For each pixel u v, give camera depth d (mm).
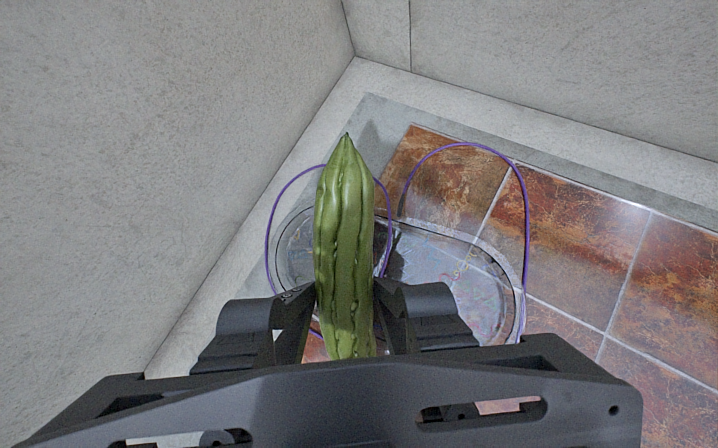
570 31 223
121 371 281
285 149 348
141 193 220
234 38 229
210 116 242
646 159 267
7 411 206
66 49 152
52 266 190
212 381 77
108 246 216
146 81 190
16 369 199
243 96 261
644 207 251
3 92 140
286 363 125
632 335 225
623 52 216
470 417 80
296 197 334
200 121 236
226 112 253
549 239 259
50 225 179
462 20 261
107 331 248
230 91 247
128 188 210
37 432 64
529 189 277
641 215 250
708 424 200
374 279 164
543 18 224
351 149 129
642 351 220
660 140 264
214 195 284
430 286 108
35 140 157
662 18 187
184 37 198
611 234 250
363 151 334
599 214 257
